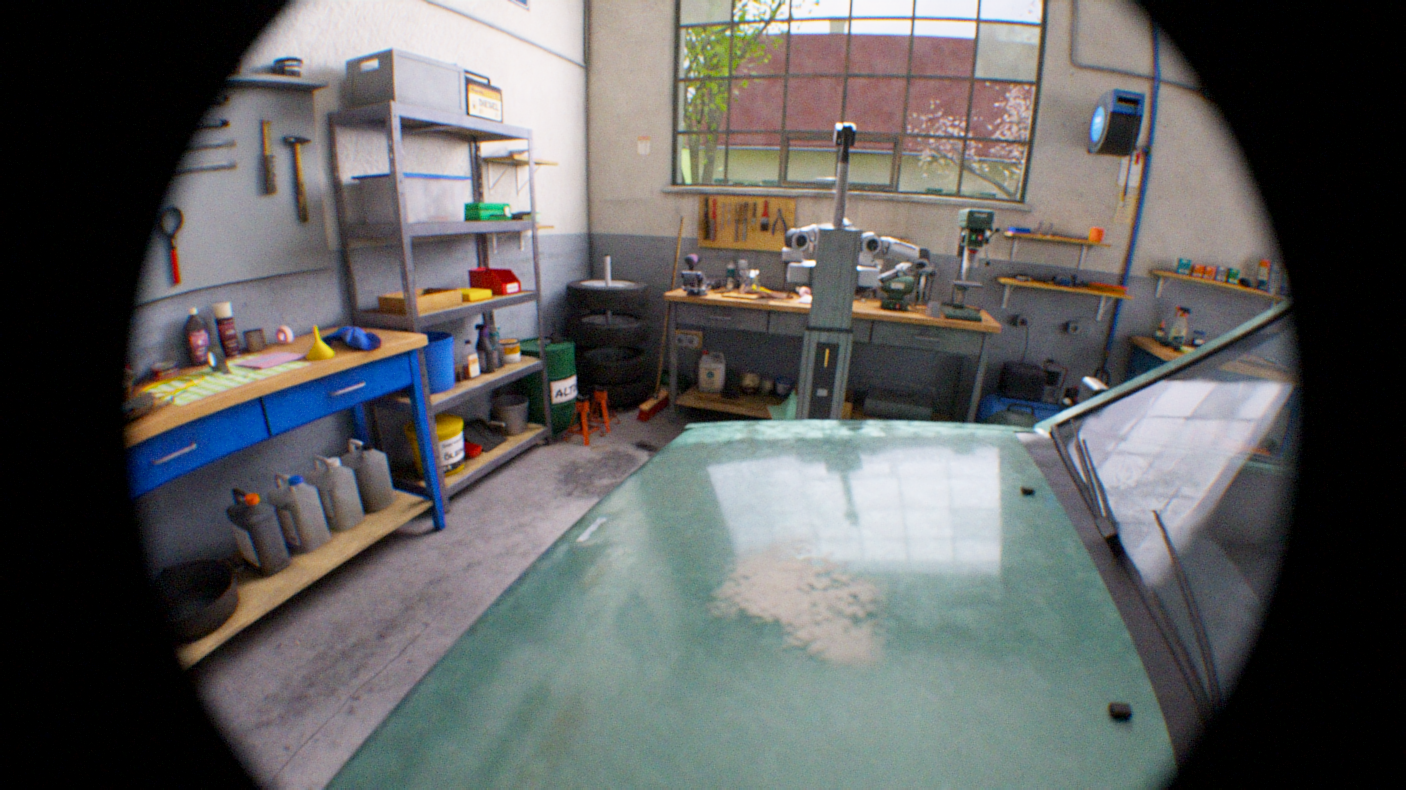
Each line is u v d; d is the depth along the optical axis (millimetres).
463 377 2629
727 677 647
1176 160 2596
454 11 2334
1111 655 594
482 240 2880
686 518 1042
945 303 3318
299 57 1684
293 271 1872
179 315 1487
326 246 1990
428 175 2055
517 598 854
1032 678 582
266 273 1767
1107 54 2535
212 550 1694
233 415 1358
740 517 1021
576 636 749
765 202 3443
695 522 1022
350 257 2117
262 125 1613
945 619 697
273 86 1592
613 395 3661
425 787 530
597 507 1144
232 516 1584
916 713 562
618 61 3444
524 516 2428
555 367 3165
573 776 535
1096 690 550
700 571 866
